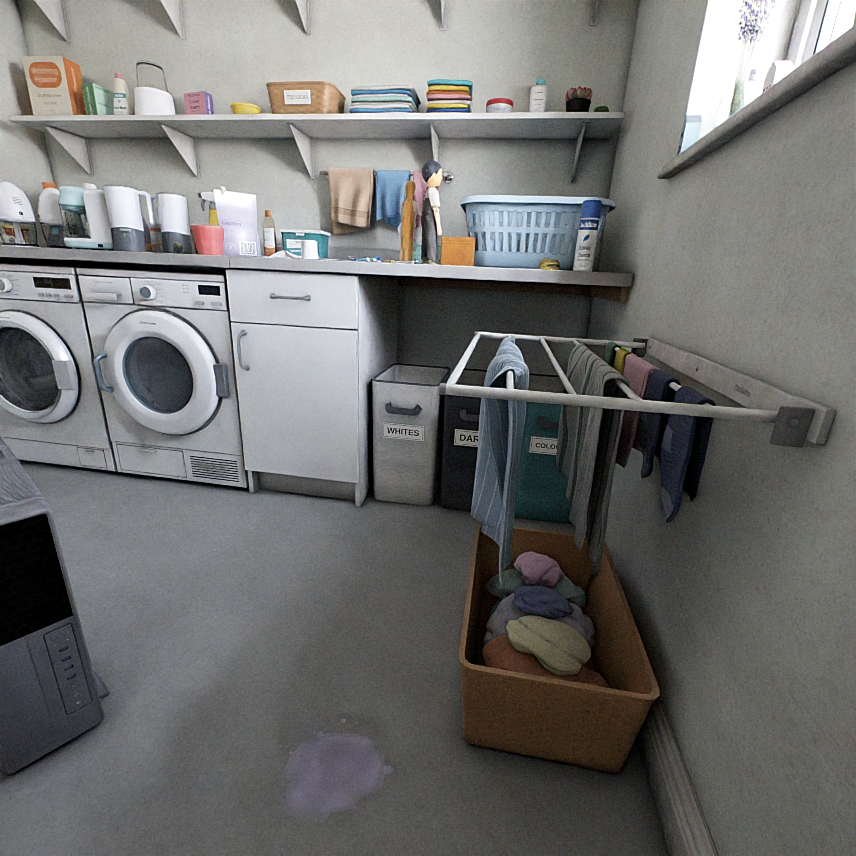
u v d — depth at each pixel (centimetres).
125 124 184.9
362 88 165.0
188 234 180.3
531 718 81.5
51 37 197.2
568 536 121.9
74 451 191.3
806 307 54.8
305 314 153.2
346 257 203.9
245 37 184.6
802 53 92.0
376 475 177.9
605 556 114.0
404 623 118.2
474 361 210.6
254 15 181.6
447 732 90.4
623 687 88.6
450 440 167.6
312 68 184.0
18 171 201.9
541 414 158.5
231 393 169.3
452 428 165.9
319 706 94.5
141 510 166.2
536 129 167.2
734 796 59.6
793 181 59.8
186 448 180.6
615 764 82.7
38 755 80.5
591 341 111.0
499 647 92.7
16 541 70.5
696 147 86.5
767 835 52.6
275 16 180.4
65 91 189.4
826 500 48.5
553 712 80.2
